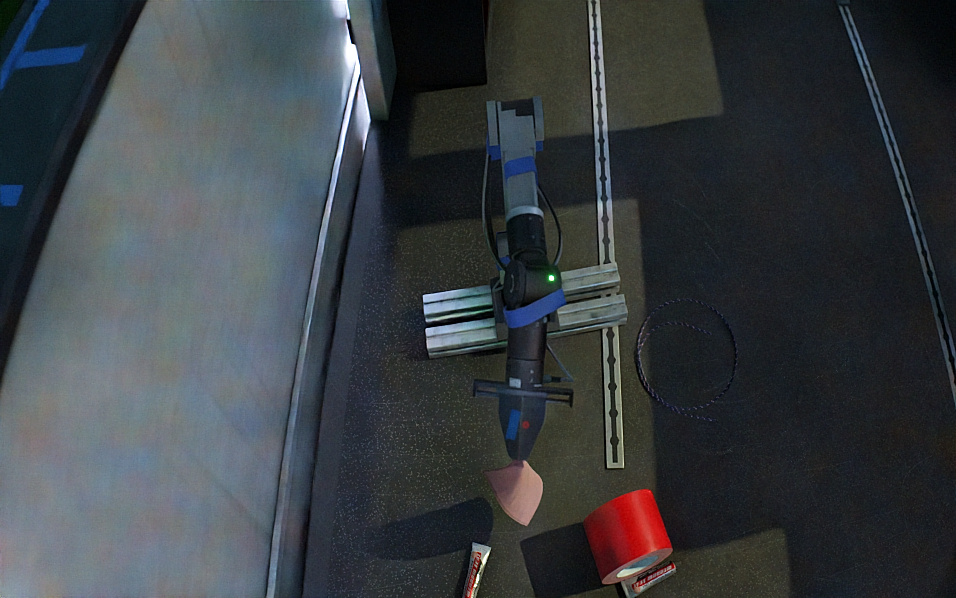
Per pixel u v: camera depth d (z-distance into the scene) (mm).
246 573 974
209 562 852
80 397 597
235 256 1035
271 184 1197
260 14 1130
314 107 1439
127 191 720
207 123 939
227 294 1000
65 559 523
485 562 1205
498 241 1340
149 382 748
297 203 1335
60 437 551
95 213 650
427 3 1727
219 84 978
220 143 985
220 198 984
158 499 737
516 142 1141
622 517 1140
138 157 746
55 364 558
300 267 1346
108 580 594
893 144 1788
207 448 893
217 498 907
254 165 1119
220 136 984
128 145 722
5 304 489
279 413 1193
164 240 809
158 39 788
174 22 829
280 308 1227
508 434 1031
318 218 1467
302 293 1353
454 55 1836
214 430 922
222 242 988
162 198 806
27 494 482
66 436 562
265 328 1150
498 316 1458
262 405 1115
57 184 576
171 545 752
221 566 889
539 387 1035
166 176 817
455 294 1493
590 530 1166
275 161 1217
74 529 550
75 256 608
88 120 634
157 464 746
